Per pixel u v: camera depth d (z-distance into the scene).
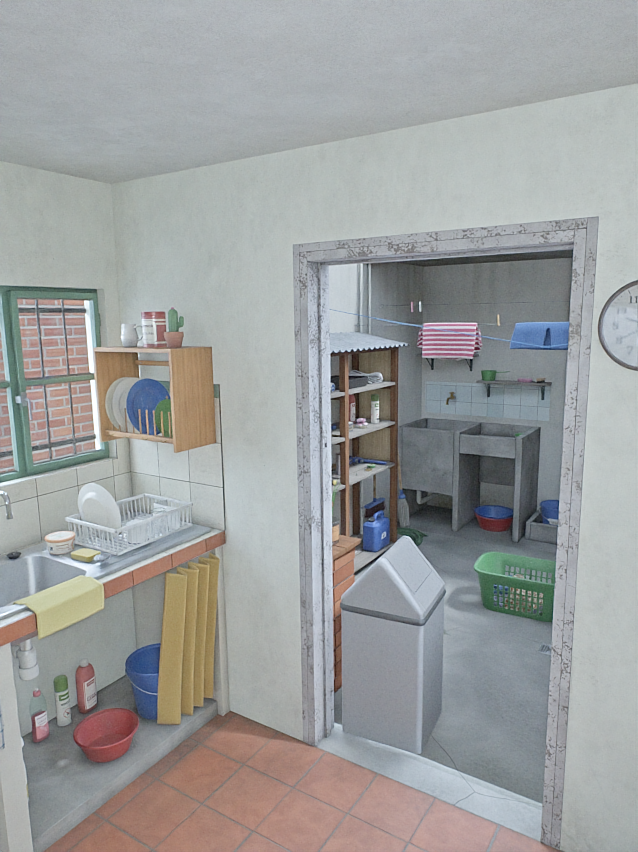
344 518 4.185
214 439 2.713
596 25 1.353
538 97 1.793
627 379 1.819
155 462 2.961
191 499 2.868
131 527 2.510
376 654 2.630
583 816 2.098
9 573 2.444
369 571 2.585
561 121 1.807
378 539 4.661
